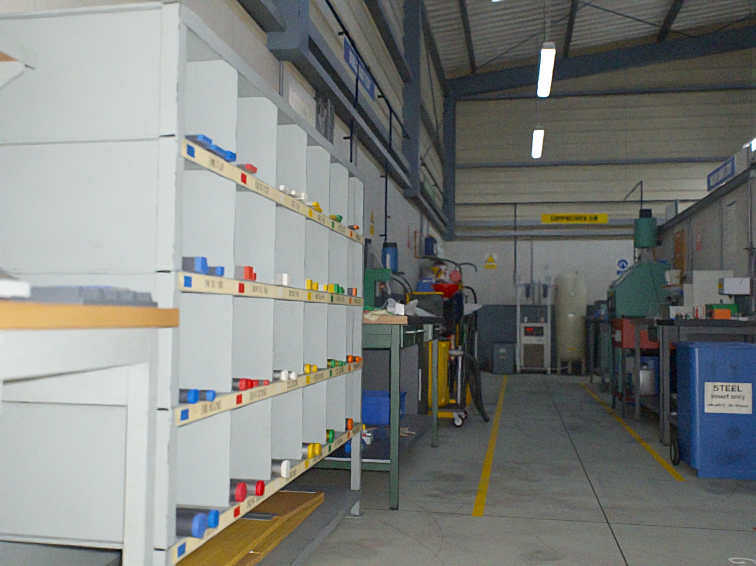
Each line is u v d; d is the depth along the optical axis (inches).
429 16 420.18
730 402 164.20
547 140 502.18
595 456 189.75
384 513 131.86
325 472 166.25
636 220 349.32
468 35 433.92
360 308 131.07
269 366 83.48
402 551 110.45
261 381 78.69
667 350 208.01
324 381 107.29
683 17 465.47
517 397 332.24
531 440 213.83
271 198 82.39
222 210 72.38
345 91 208.22
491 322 502.24
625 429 237.75
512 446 203.30
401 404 189.74
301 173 96.62
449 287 273.30
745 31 472.26
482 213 507.89
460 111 513.96
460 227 509.41
